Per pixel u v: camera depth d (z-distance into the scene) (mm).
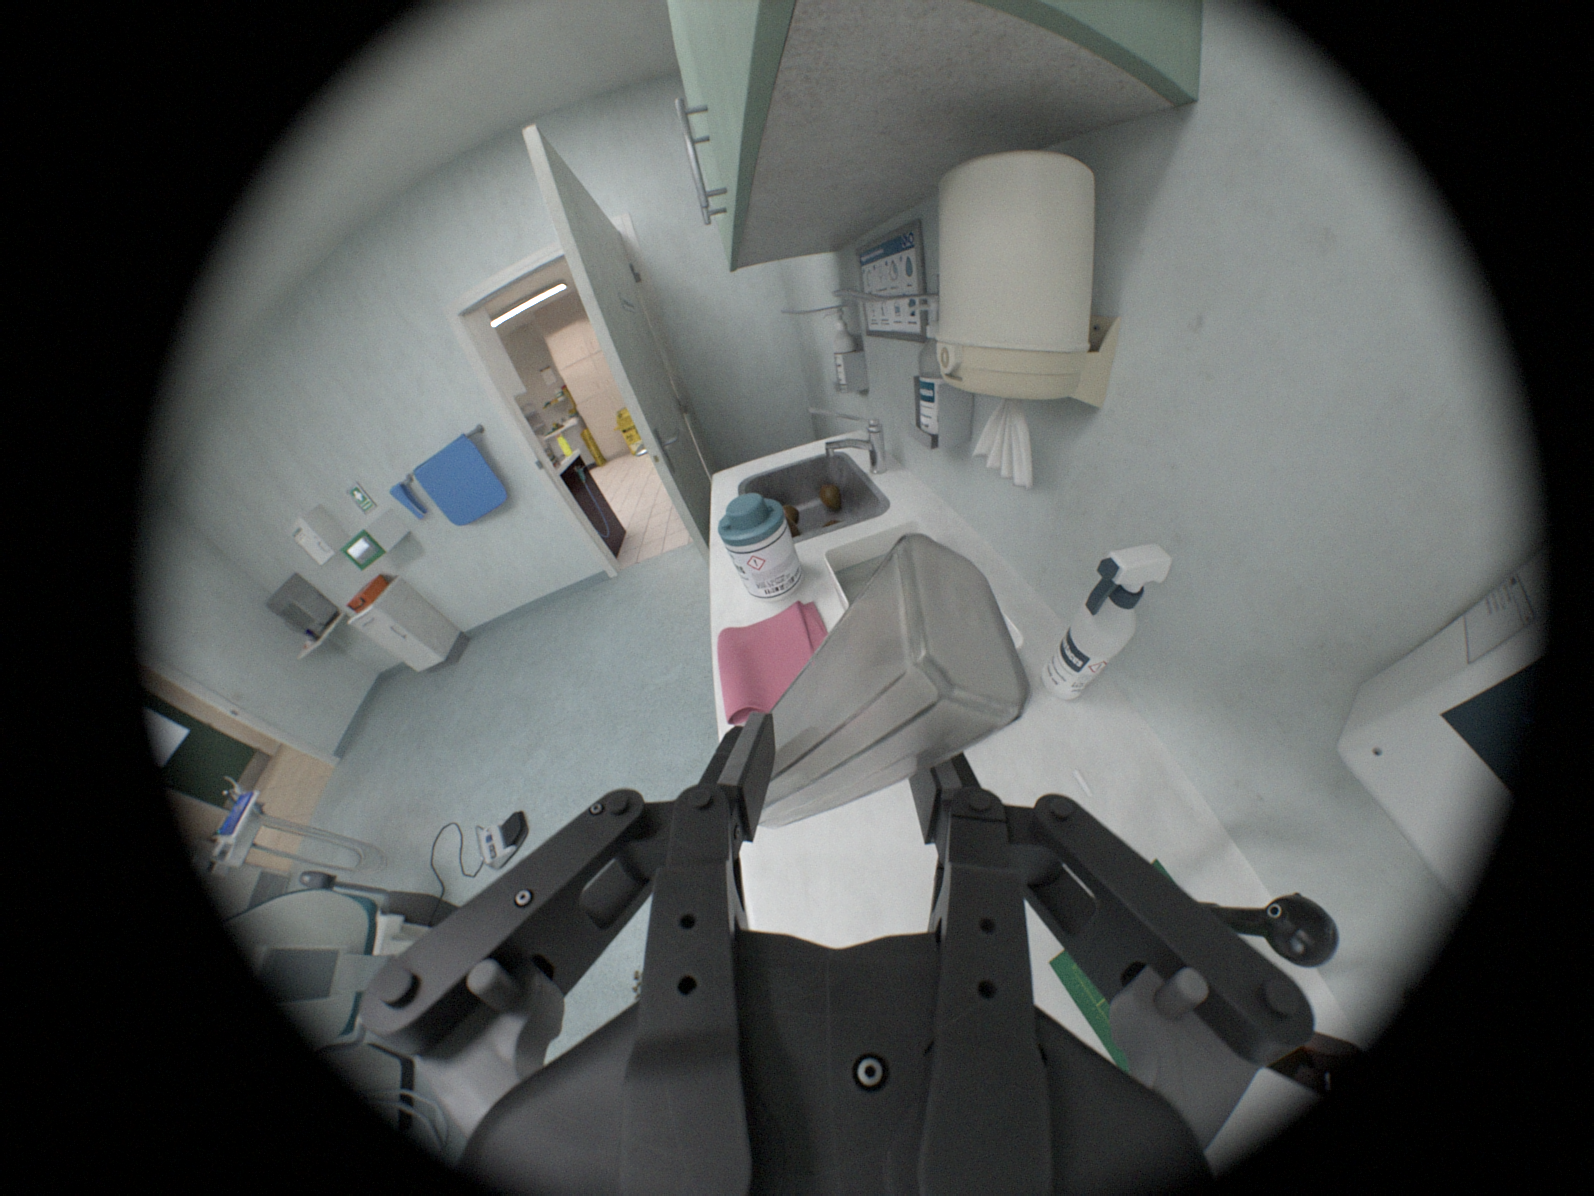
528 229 801
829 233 523
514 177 613
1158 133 88
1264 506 155
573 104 504
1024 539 518
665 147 795
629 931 709
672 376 1579
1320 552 117
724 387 1735
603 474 4349
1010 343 227
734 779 69
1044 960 183
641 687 1516
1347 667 100
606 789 1124
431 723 1400
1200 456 200
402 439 1042
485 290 872
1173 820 236
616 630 1847
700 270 1266
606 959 622
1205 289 134
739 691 443
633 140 722
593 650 1749
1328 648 115
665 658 1638
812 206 348
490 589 1898
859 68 90
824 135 166
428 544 1467
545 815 1018
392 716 1452
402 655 1507
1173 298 162
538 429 4323
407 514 1282
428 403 1031
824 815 343
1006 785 330
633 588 2126
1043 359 227
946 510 738
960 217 183
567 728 1361
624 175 822
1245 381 139
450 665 1828
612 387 4105
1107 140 122
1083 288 187
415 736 1315
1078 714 368
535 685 1592
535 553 1904
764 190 263
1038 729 369
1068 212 145
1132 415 256
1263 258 85
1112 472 308
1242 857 172
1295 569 138
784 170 222
